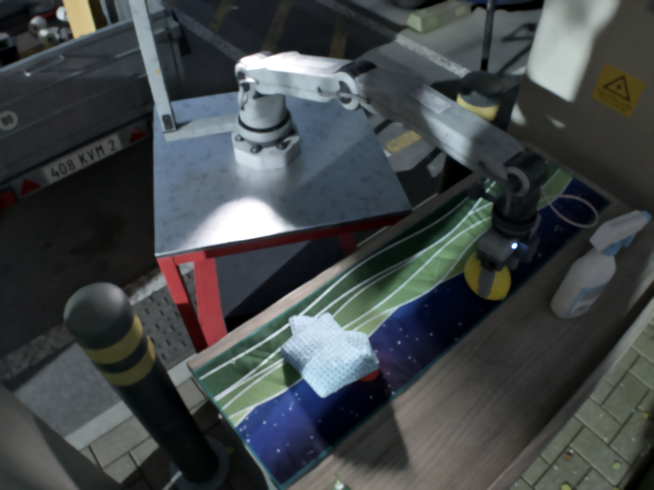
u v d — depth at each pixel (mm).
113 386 946
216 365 798
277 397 765
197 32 3295
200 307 1632
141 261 2015
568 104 1244
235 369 794
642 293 895
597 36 1087
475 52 3146
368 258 944
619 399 1636
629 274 924
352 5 3575
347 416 746
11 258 2016
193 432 1241
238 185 1201
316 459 703
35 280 1944
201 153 1279
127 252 2045
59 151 1903
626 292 896
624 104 1120
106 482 949
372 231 2130
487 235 755
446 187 1539
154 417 1060
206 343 1403
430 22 3320
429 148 2494
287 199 1172
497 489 634
